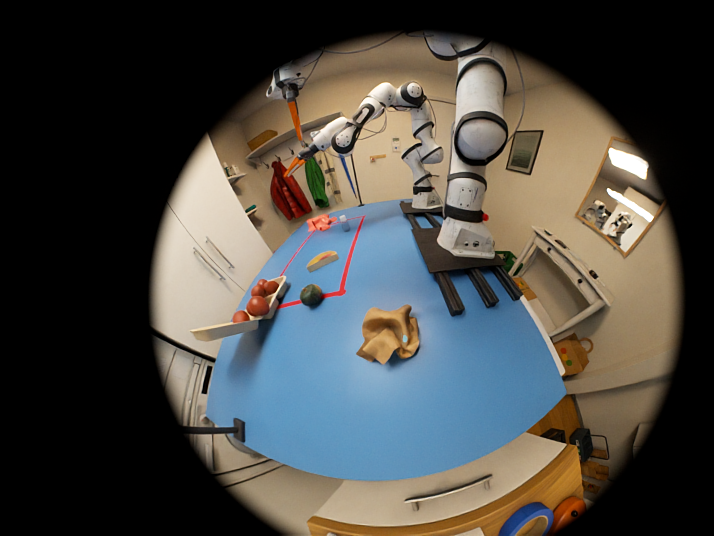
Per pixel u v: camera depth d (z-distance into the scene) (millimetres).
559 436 361
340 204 1305
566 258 580
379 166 1054
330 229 657
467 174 221
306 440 120
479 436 146
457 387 206
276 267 456
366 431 155
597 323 475
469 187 239
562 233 687
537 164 592
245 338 223
